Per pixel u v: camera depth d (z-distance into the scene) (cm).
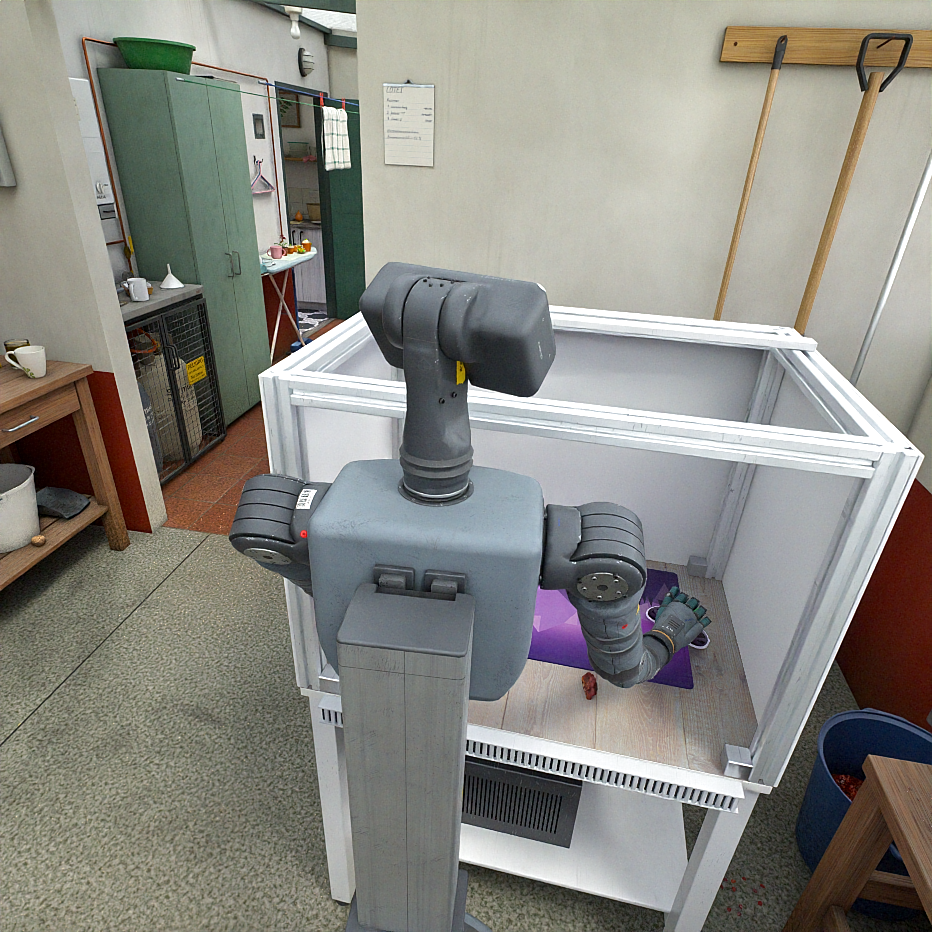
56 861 157.4
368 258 210.0
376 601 55.2
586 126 180.8
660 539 152.5
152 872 156.0
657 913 152.8
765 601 116.9
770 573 116.3
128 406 260.7
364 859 65.7
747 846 168.7
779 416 123.7
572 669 121.9
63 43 276.2
